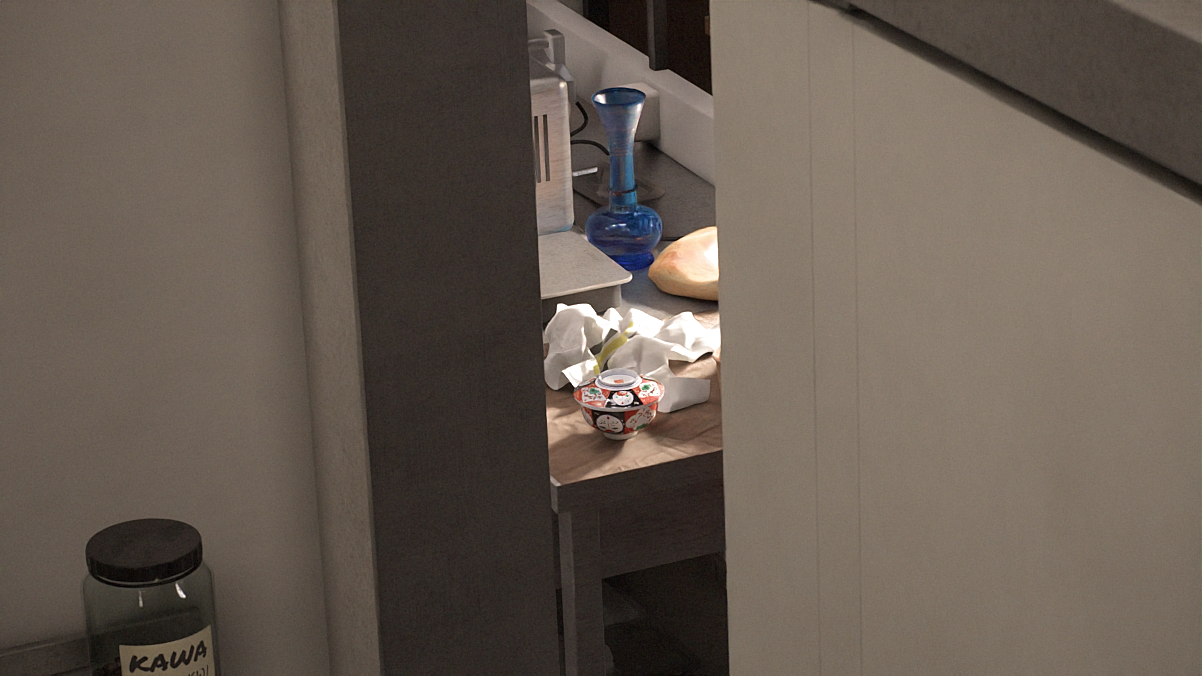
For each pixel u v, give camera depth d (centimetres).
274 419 293.4
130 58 277.4
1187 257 148.5
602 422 428.7
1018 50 156.8
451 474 283.5
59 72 275.4
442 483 283.4
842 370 182.7
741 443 197.0
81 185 279.3
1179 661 155.6
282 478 295.6
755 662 201.0
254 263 287.9
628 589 550.8
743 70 187.2
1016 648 170.2
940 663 178.4
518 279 280.0
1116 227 153.6
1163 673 157.2
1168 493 153.7
